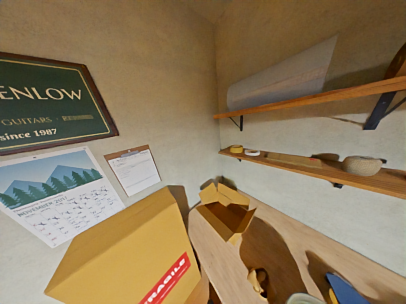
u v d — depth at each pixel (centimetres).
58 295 31.2
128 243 42.5
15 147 31.0
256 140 73.9
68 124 36.8
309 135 50.8
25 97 30.4
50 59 31.8
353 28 33.8
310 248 54.4
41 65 31.0
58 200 39.9
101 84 41.2
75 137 38.5
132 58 45.9
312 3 38.2
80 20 34.8
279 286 44.4
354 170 35.9
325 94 30.1
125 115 48.6
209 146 95.5
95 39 37.8
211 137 94.7
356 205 46.1
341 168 39.5
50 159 36.7
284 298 41.4
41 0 29.8
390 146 35.4
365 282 41.9
